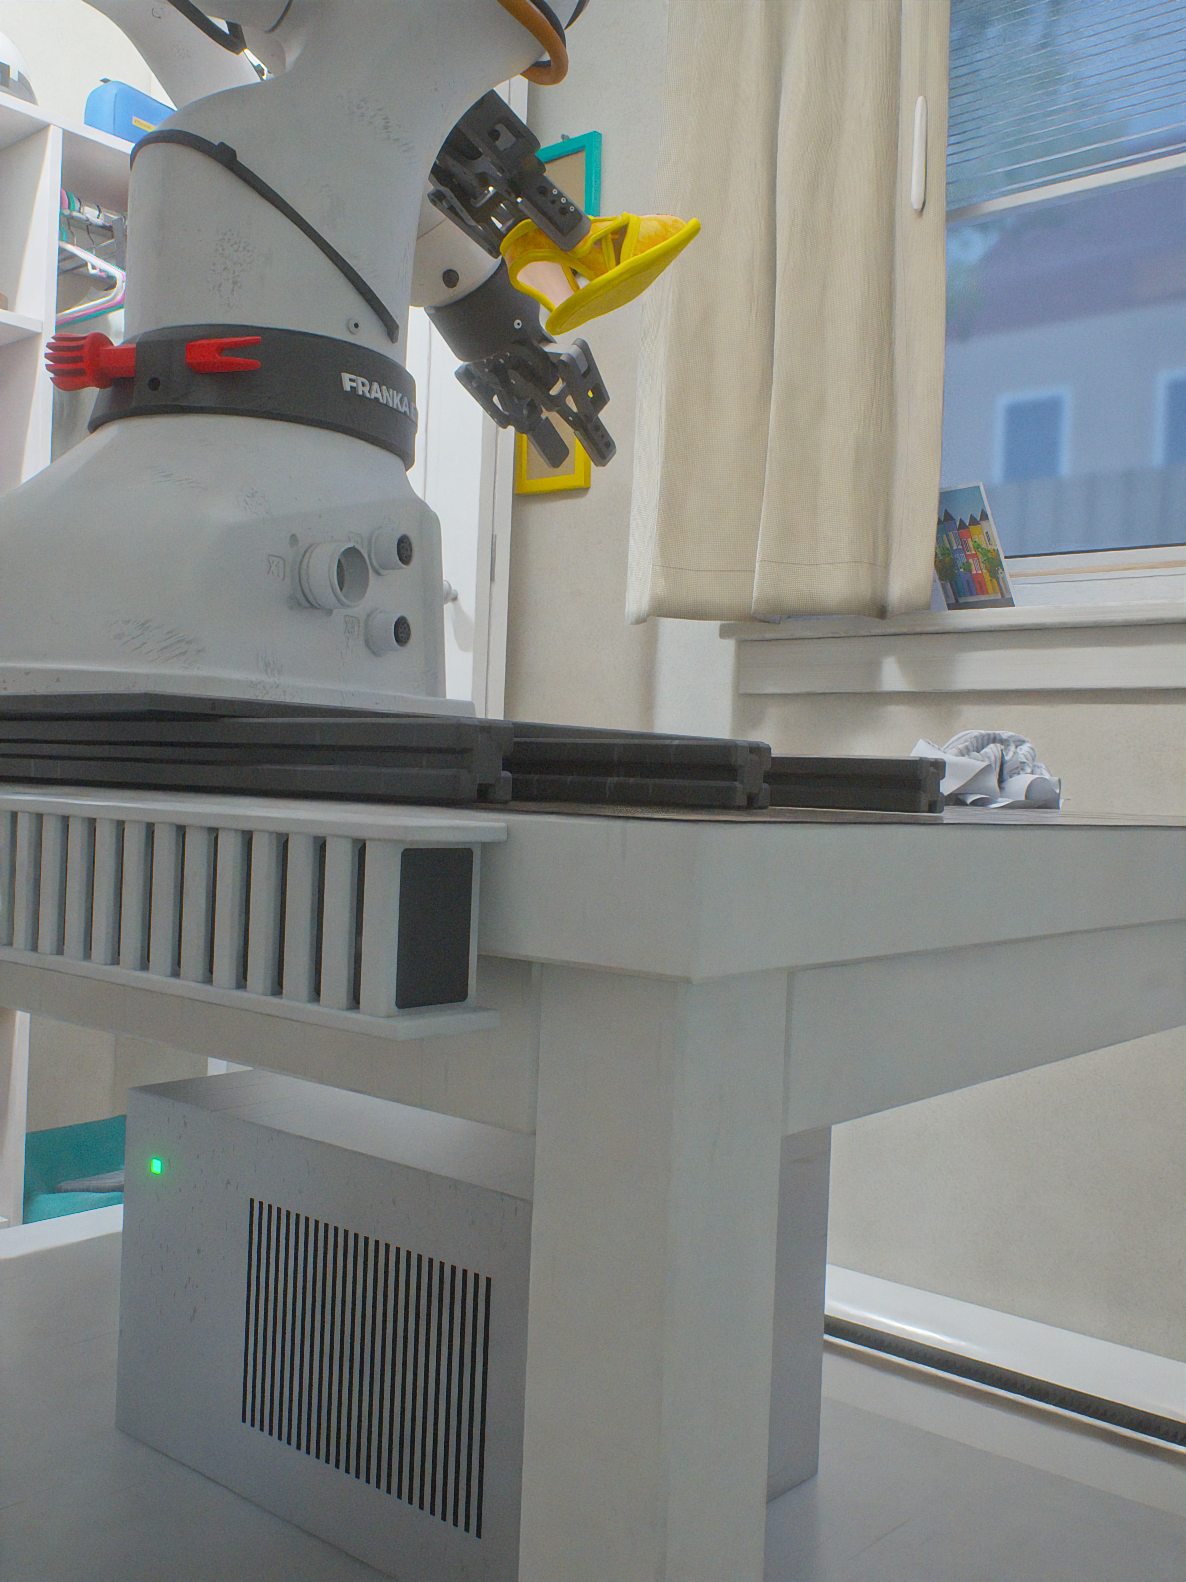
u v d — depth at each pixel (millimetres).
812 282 1701
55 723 465
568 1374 323
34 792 449
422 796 359
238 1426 1061
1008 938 400
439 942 315
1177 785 1528
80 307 2170
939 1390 1613
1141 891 473
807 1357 1111
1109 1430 1484
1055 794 1039
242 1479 1057
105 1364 1282
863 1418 1232
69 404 2380
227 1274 1073
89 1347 1318
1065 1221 1596
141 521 476
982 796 1009
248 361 523
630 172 2022
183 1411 1103
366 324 567
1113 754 1572
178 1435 1106
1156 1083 1536
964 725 1684
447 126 610
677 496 1775
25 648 475
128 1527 1009
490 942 327
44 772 468
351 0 569
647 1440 309
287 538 509
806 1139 1099
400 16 565
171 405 527
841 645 1775
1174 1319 1519
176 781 423
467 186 866
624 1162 315
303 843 322
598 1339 318
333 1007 314
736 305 1769
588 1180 321
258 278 545
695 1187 311
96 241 2608
